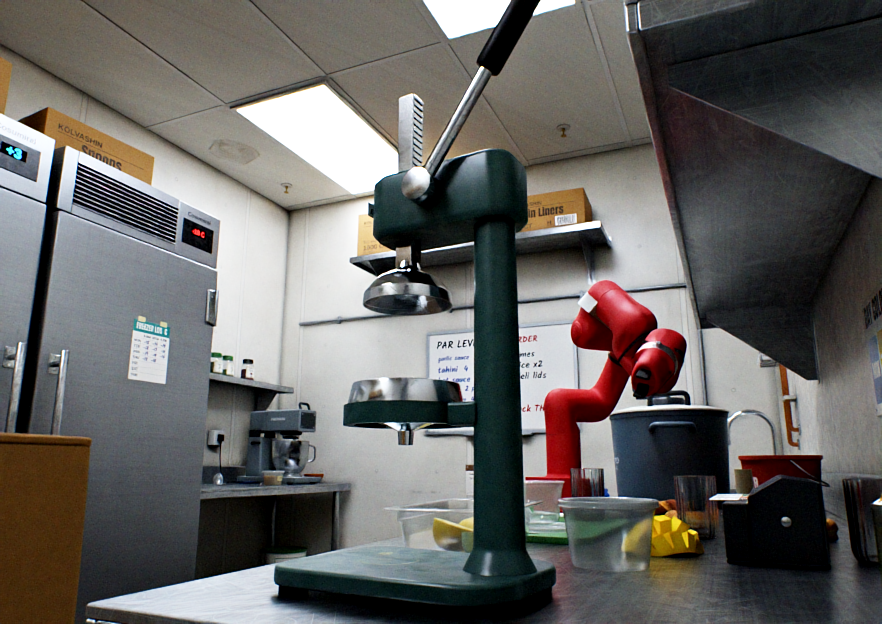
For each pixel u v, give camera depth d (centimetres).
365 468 394.0
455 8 253.0
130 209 245.5
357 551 69.1
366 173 398.3
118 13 257.6
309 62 289.0
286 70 295.4
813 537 74.4
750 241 127.3
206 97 317.1
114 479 217.5
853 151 61.6
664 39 66.8
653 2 60.6
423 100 319.9
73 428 205.3
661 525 86.9
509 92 312.8
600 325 140.0
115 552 215.2
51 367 199.8
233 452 387.2
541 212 345.4
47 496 22.2
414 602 51.6
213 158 381.2
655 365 111.1
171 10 255.9
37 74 290.8
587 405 150.2
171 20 261.7
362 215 390.2
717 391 321.2
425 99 319.0
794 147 89.4
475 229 63.8
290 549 374.9
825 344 158.8
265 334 424.6
